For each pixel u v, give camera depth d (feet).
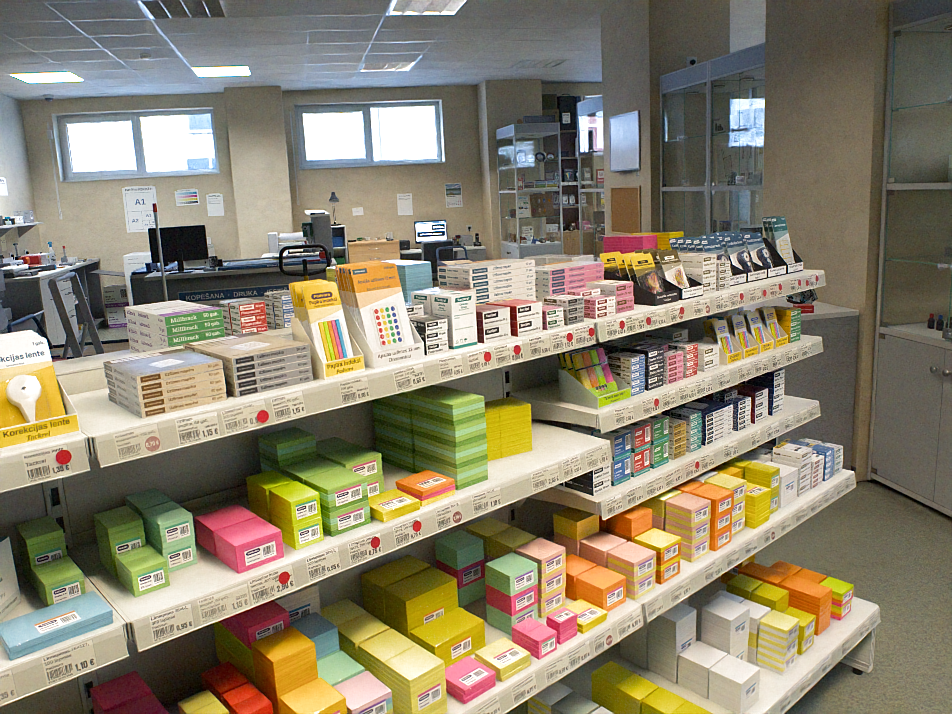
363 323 4.379
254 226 33.450
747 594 7.356
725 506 6.227
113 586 3.717
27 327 23.004
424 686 4.324
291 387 4.001
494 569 5.222
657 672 6.882
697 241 6.997
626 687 6.213
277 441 4.536
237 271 22.334
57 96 31.704
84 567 3.927
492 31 23.599
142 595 3.620
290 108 34.403
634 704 6.103
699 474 6.675
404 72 30.945
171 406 3.635
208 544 4.037
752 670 6.385
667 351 6.372
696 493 6.280
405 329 4.553
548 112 35.724
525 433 5.308
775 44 14.001
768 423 7.249
